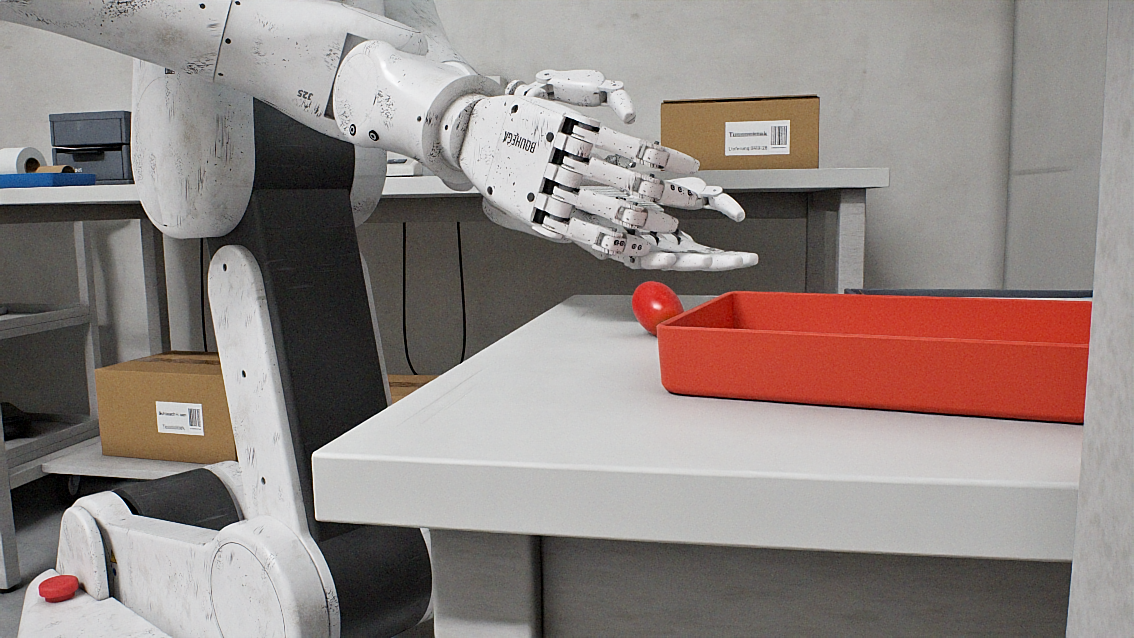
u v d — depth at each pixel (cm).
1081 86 155.0
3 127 246.6
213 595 80.2
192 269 240.8
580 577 31.9
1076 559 12.4
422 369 231.7
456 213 208.5
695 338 35.6
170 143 75.9
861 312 46.8
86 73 239.1
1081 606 12.1
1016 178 191.7
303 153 79.2
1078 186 156.6
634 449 28.8
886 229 204.5
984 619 29.3
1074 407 30.4
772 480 26.0
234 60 63.4
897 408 33.0
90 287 234.4
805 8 201.3
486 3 215.3
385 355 233.2
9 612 169.5
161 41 61.4
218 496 106.2
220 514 105.0
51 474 258.2
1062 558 24.7
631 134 212.9
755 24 203.9
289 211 78.9
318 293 80.1
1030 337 43.6
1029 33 182.7
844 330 47.2
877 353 32.8
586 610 32.0
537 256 221.5
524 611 31.4
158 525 90.9
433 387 39.0
